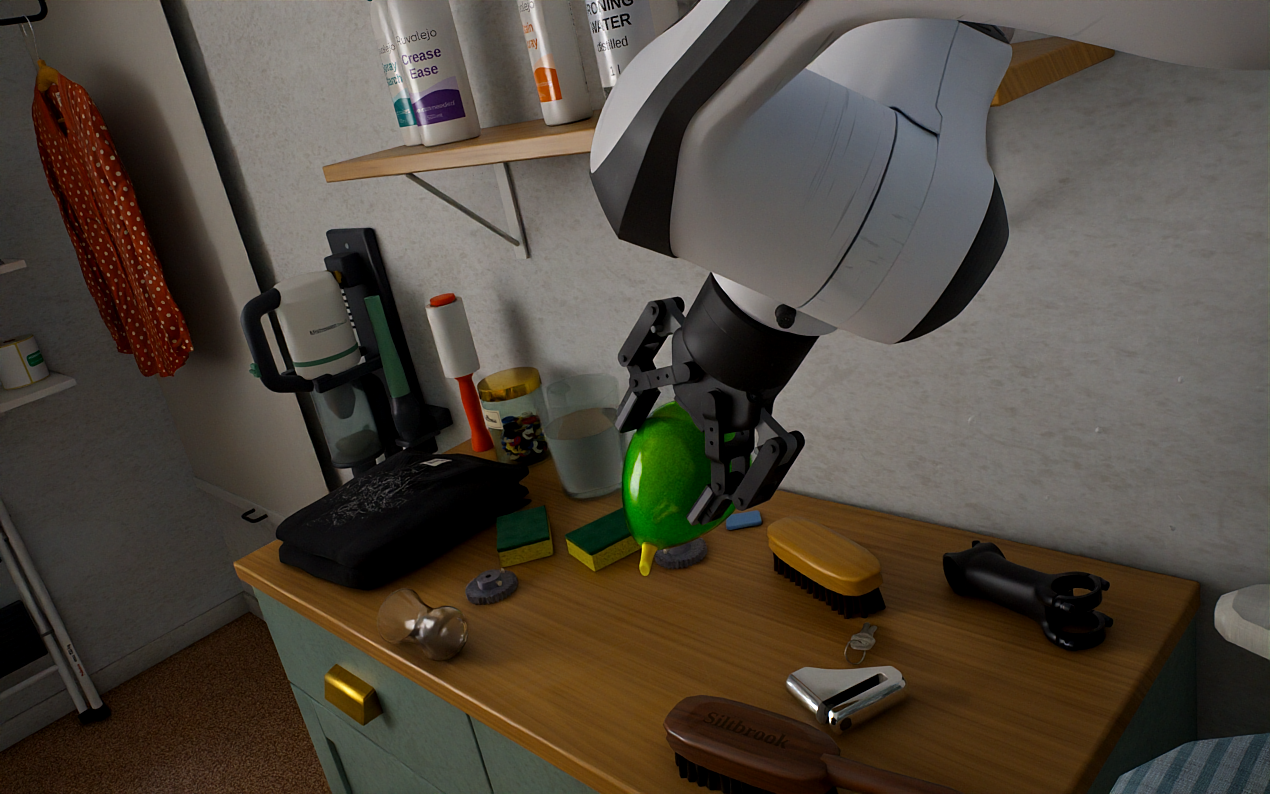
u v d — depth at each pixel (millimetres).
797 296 413
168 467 2625
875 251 386
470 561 1053
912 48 422
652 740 723
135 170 2033
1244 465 719
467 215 1179
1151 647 704
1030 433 834
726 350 551
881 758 658
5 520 2314
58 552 2456
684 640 833
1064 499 835
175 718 2373
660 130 363
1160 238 701
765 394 571
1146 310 727
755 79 320
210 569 2734
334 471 1979
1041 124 729
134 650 2607
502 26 1110
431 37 1003
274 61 1513
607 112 401
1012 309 802
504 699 809
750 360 549
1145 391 750
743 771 631
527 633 895
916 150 388
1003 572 767
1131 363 750
